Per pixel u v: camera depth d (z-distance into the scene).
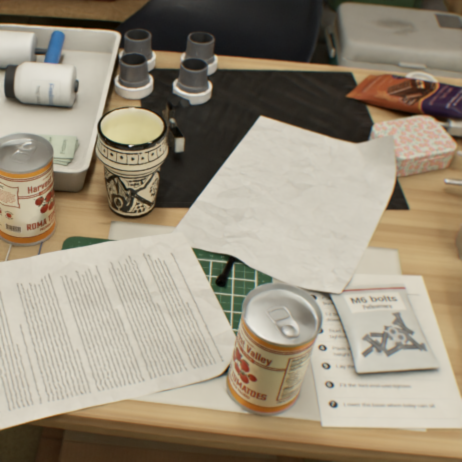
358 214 1.025
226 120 1.182
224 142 1.142
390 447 0.774
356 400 0.815
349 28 2.206
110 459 1.387
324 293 0.925
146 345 0.872
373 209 1.030
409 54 2.132
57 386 0.841
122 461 1.383
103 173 1.098
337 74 1.271
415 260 0.962
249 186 1.069
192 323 0.895
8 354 0.871
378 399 0.814
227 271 0.941
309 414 0.806
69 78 1.171
